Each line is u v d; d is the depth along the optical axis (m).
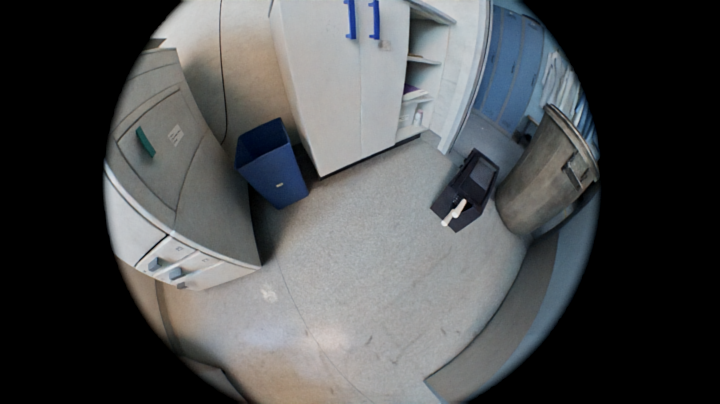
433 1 0.322
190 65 0.244
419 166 0.928
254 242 0.563
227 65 0.388
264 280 0.532
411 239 0.644
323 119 0.534
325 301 0.491
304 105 0.454
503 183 0.644
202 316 0.301
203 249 0.248
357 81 0.480
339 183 0.871
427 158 0.973
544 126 0.252
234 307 0.412
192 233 0.223
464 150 1.029
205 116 0.479
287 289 0.516
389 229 0.685
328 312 0.459
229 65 0.395
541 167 0.304
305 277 0.556
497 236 0.572
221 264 0.328
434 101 0.820
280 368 0.235
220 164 0.522
